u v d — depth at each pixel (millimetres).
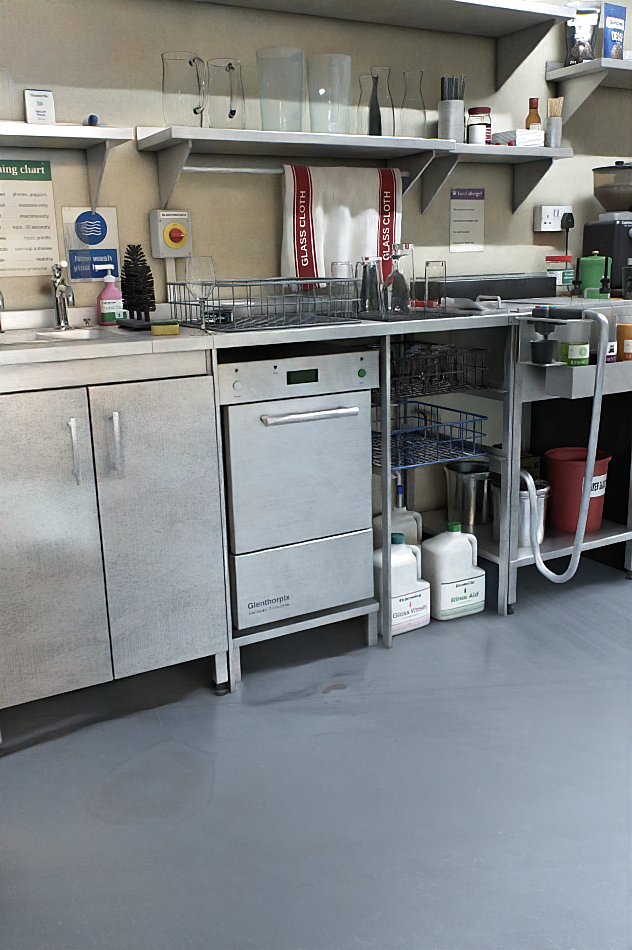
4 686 1948
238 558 2208
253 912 1499
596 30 2999
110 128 2181
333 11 2571
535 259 3219
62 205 2371
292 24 2585
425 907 1500
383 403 2326
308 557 2311
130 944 1436
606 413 2996
